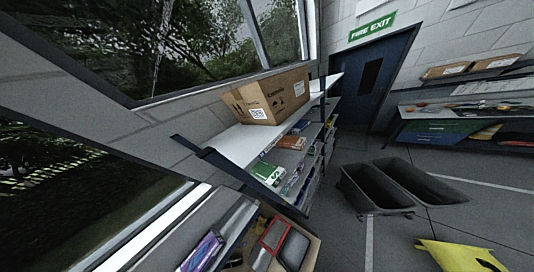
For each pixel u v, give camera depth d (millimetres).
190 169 536
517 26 872
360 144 2151
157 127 412
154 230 492
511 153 1314
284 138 764
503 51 974
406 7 1026
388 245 1004
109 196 2750
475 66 1022
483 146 1276
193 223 572
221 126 614
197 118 511
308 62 1314
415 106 1496
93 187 2612
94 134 313
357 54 1515
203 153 187
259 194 1089
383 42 1326
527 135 1237
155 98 453
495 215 969
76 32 2018
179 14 2664
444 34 1041
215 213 671
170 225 519
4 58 218
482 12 891
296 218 1403
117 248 461
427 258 890
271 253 640
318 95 640
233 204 777
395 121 1773
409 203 726
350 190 1089
